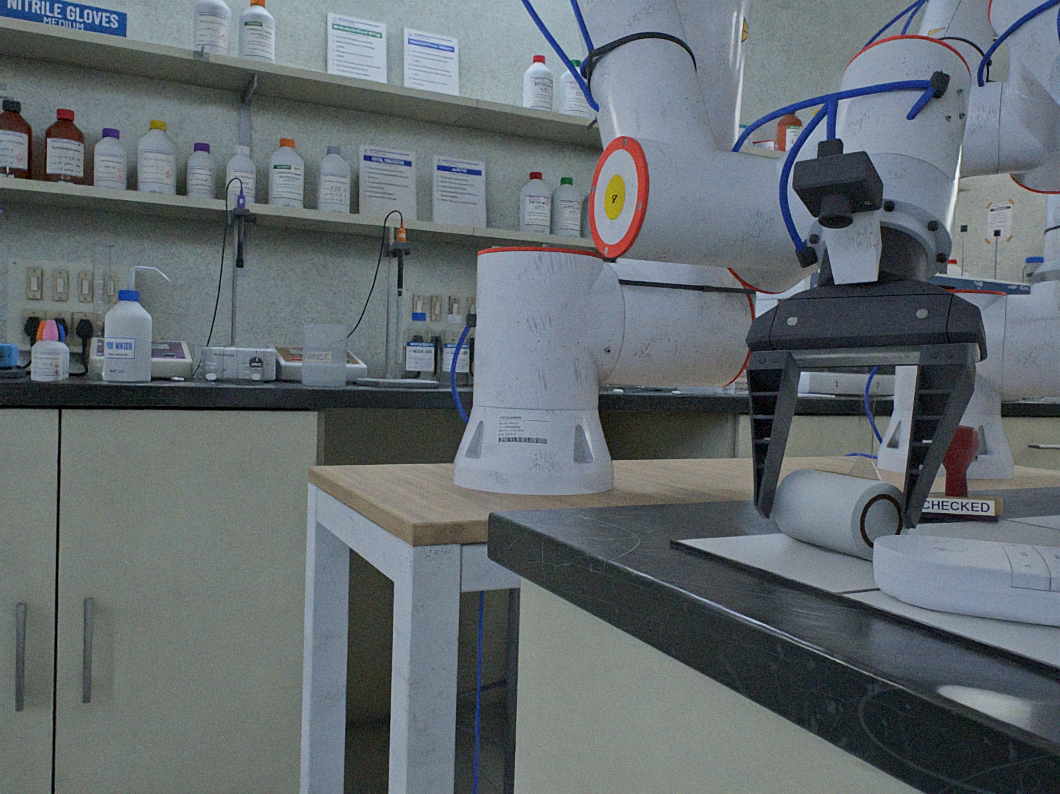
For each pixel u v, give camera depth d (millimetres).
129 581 1489
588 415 794
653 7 631
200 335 2161
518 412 772
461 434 2443
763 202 588
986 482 962
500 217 2490
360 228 2192
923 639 306
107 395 1447
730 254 602
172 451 1510
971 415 1009
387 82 2337
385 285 2355
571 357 778
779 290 668
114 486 1473
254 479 1570
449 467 938
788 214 520
